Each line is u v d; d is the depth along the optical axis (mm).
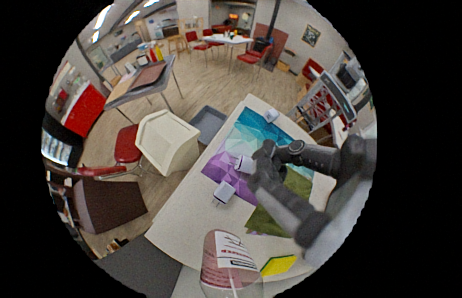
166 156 440
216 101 1454
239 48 2700
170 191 969
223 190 155
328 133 862
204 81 1665
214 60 2080
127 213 552
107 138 1218
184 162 702
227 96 1502
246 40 1236
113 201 481
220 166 199
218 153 209
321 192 153
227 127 236
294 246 98
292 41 1264
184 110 1387
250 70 1917
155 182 999
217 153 209
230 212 163
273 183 61
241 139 222
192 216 160
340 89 153
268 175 77
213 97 1488
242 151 211
